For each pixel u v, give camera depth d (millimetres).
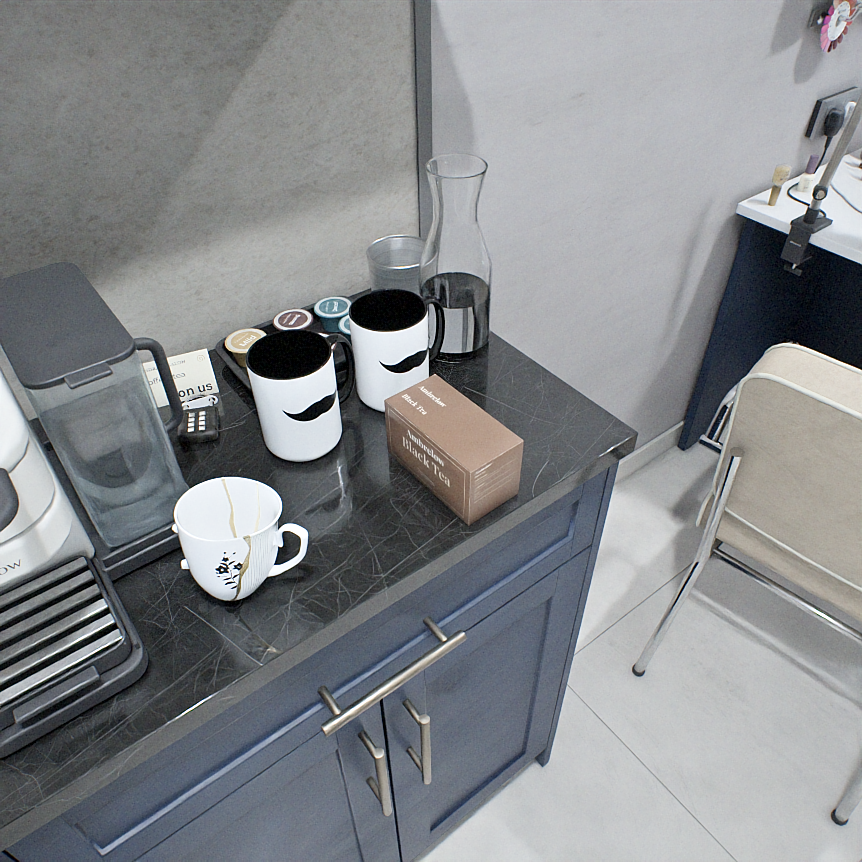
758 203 1537
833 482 1026
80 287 617
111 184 752
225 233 862
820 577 1218
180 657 596
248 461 768
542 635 1007
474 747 1093
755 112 1419
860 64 1568
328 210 934
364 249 1005
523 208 1158
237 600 637
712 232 1569
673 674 1543
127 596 641
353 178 931
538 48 1001
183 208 814
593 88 1109
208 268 873
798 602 1264
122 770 549
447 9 882
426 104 933
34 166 700
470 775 1157
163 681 580
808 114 1548
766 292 1799
